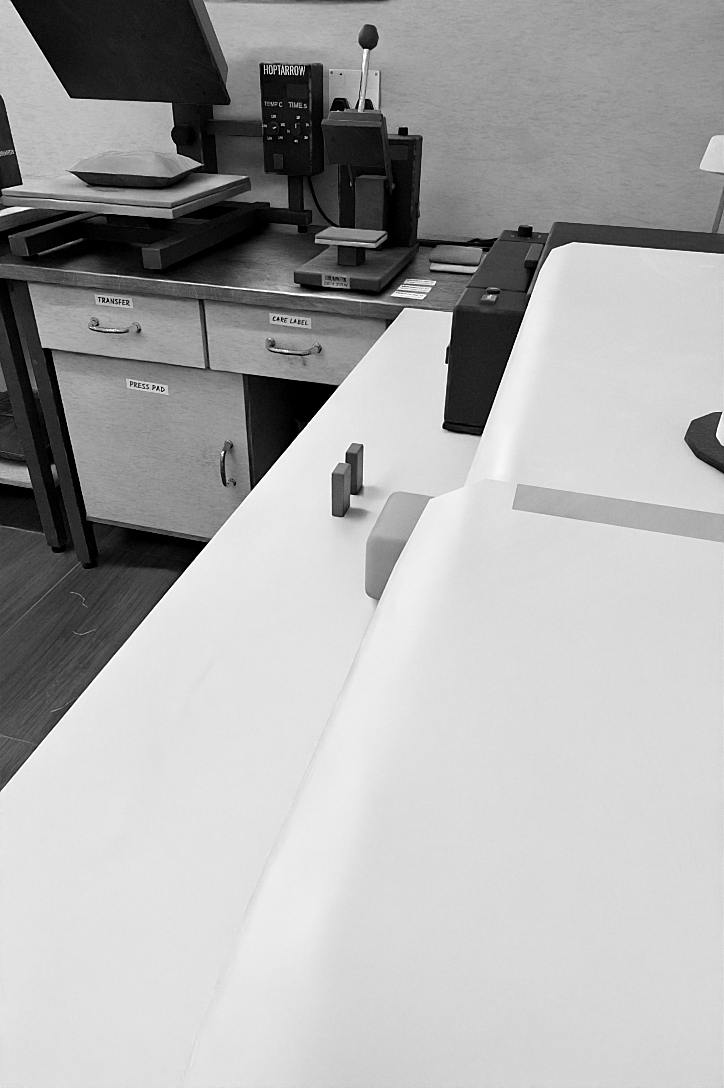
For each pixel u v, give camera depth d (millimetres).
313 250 1666
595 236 1034
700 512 134
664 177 1648
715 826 79
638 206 1692
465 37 1612
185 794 450
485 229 1806
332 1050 62
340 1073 61
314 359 1453
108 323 1537
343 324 1399
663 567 119
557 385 184
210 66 1470
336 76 1711
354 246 1410
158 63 1491
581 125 1639
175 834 428
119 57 1499
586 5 1526
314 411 1836
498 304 809
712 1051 62
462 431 878
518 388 187
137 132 1911
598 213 1721
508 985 66
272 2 1676
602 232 1058
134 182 1515
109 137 1938
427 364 1076
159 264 1441
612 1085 60
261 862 414
